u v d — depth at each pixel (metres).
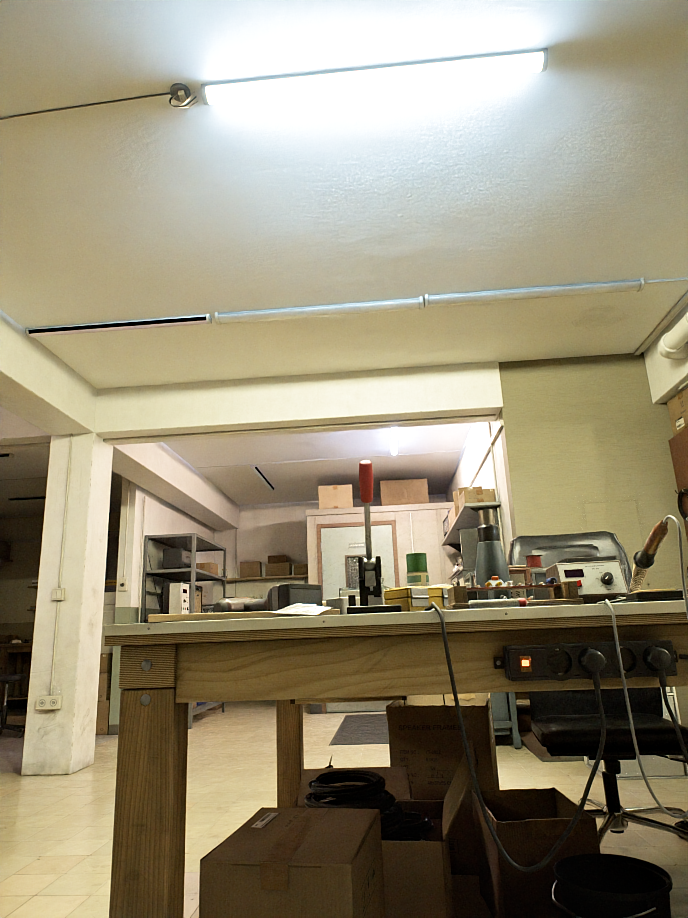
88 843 2.664
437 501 9.012
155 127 2.378
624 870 1.567
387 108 2.334
